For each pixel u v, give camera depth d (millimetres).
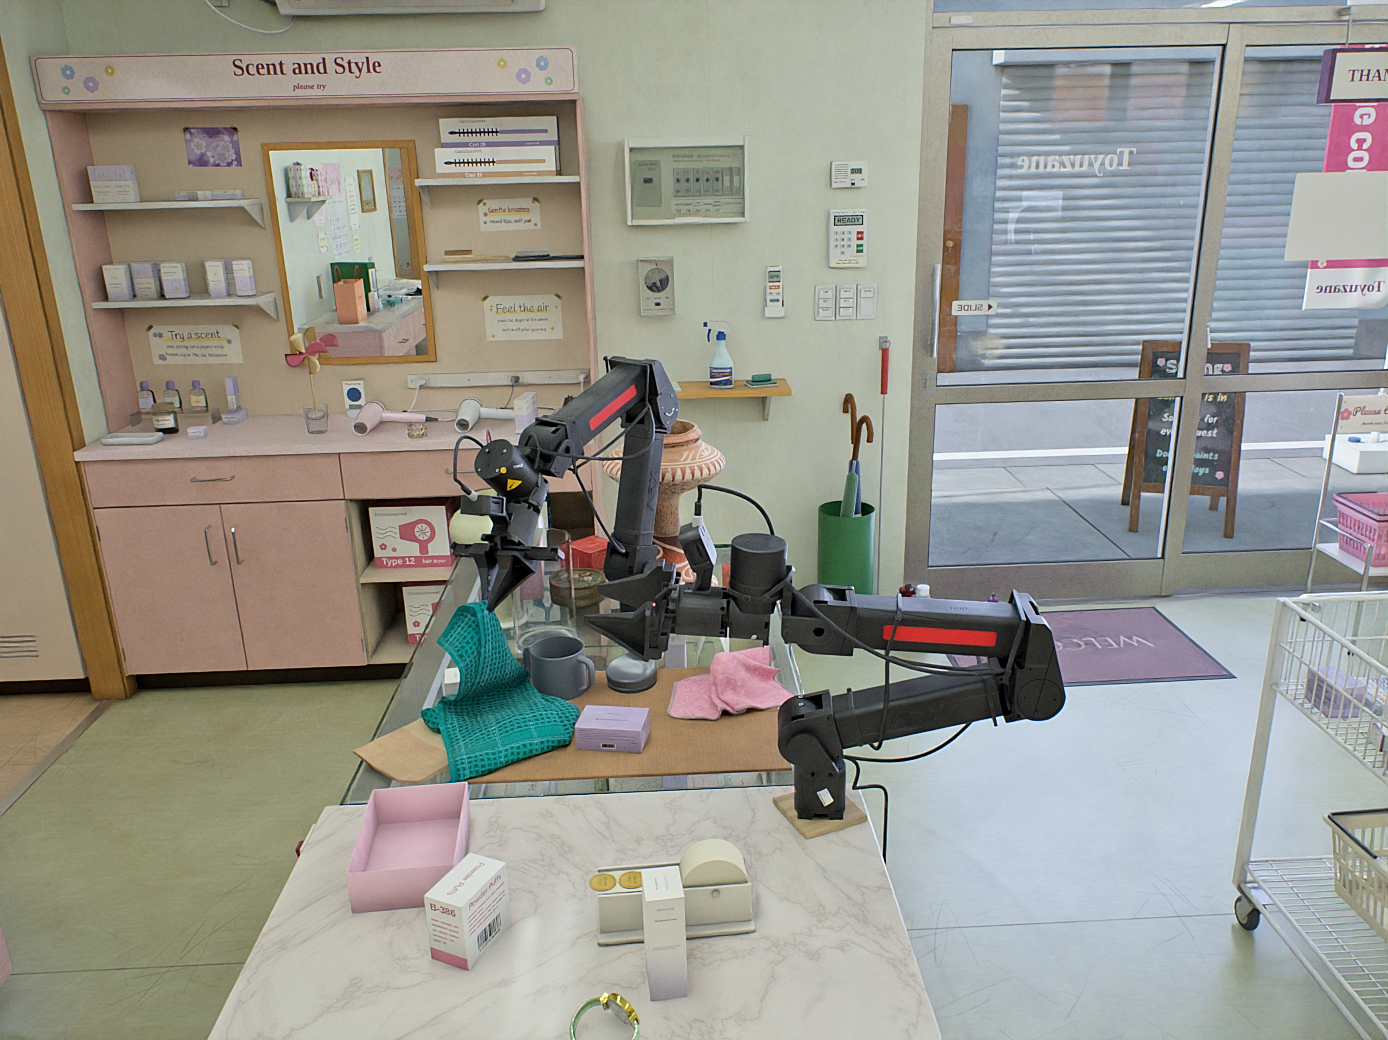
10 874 2707
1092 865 2651
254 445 3345
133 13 3359
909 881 2607
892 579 4081
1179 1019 2177
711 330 3753
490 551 1468
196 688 3654
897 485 3964
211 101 3219
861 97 3536
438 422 3589
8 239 3115
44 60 3156
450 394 3763
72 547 3413
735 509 3964
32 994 2311
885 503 3984
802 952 1068
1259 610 4081
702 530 1186
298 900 1159
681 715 1511
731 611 1190
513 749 1399
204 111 3440
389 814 1283
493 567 1473
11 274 3145
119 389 3585
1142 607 4123
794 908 1130
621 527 1747
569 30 3432
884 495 3974
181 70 3182
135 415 3688
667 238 3648
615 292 3697
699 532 1168
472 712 1507
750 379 3814
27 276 3149
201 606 3509
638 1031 951
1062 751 3155
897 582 4086
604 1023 985
